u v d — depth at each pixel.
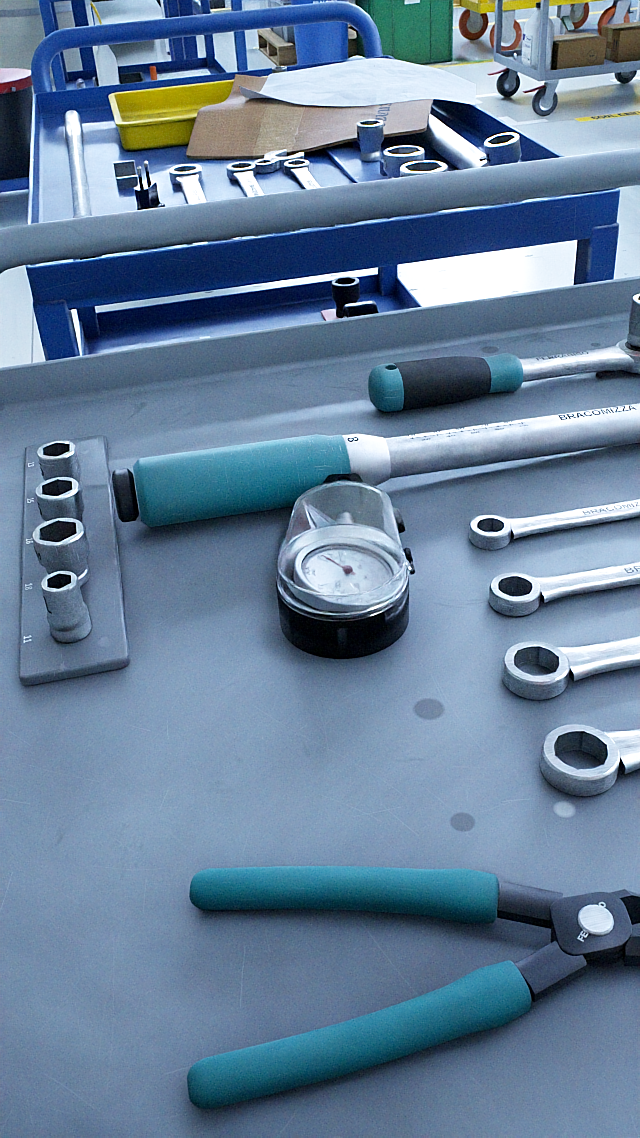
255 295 1.726
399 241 0.914
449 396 0.661
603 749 0.408
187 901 0.370
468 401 0.676
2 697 0.466
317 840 0.389
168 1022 0.332
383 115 1.228
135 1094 0.314
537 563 0.524
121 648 0.480
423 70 1.397
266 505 0.569
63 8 4.446
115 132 1.383
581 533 0.544
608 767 0.395
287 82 1.405
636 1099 0.303
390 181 0.754
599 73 4.787
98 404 0.707
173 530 0.571
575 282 0.997
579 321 0.764
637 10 6.858
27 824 0.404
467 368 0.660
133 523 0.579
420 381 0.653
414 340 0.745
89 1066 0.322
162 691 0.463
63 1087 0.317
